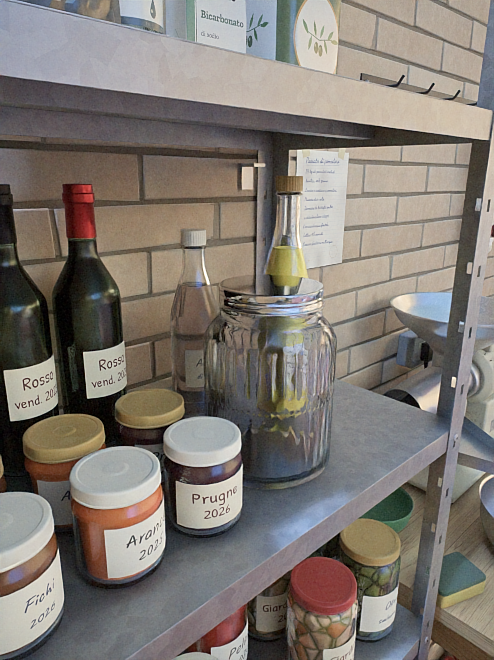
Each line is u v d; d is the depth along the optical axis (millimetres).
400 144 653
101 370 559
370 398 737
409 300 1147
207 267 778
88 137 601
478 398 1126
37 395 516
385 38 959
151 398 523
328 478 541
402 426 656
